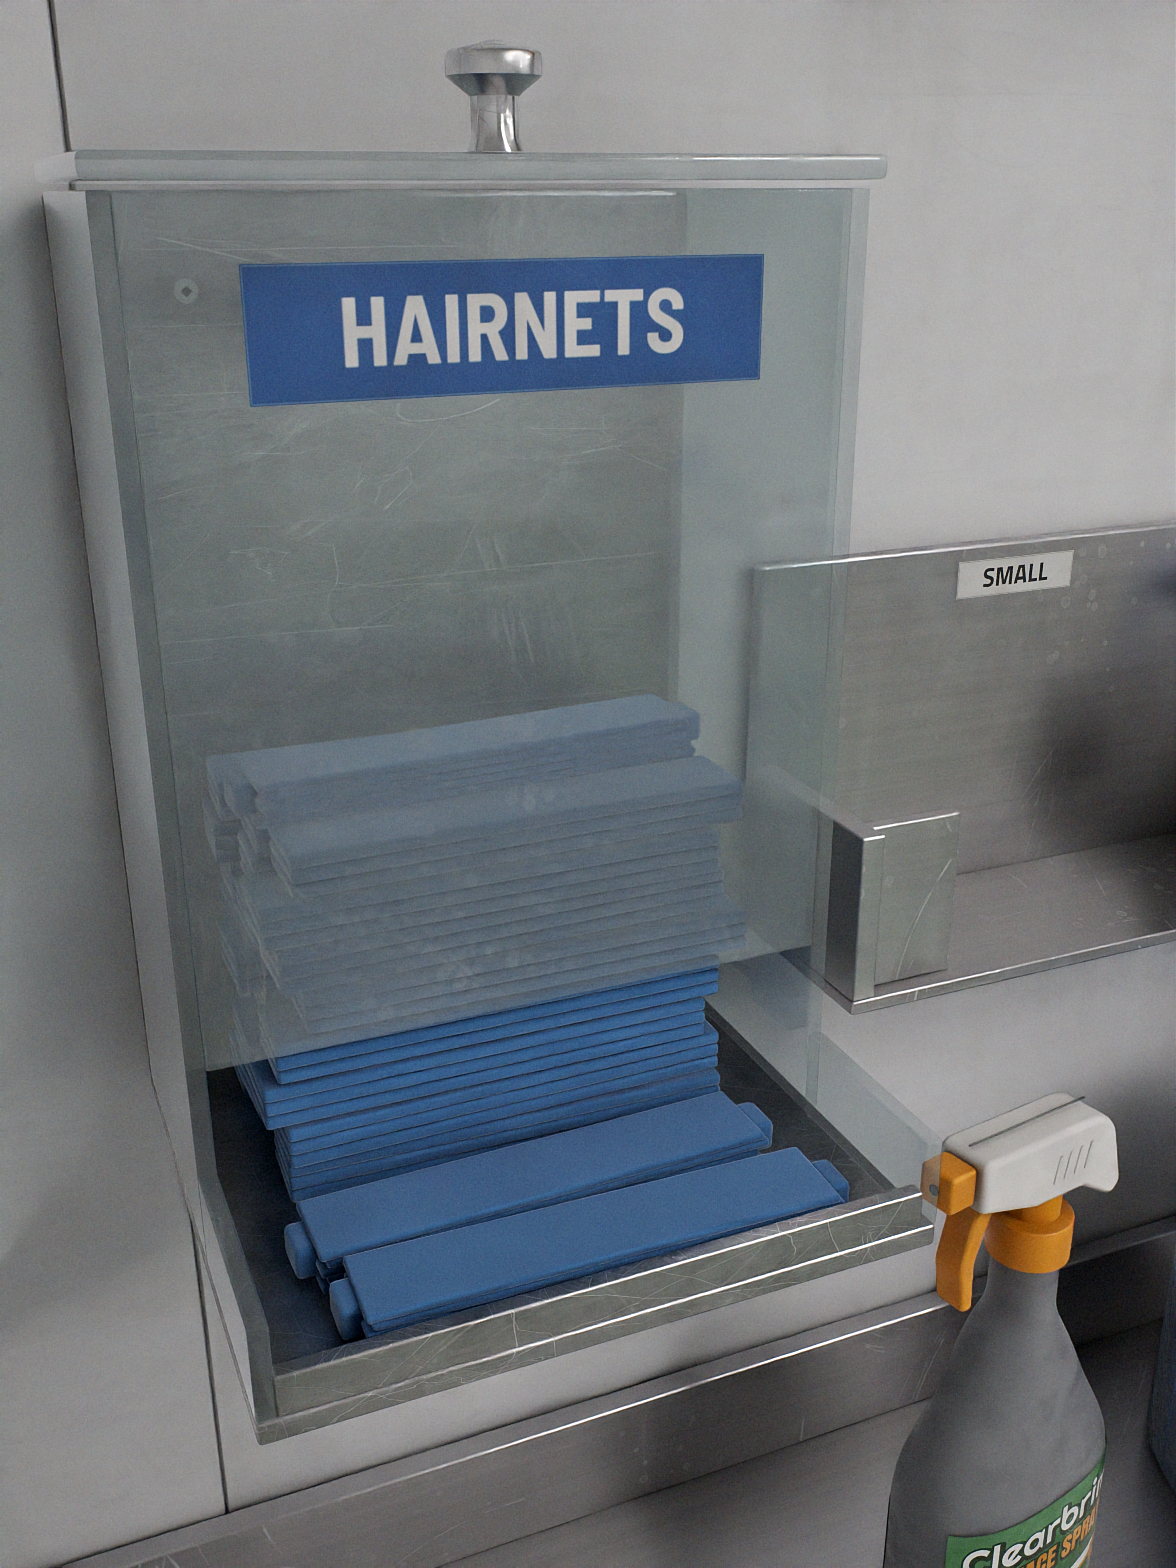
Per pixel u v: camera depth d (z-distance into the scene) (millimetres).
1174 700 723
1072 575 674
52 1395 622
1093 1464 643
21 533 508
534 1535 735
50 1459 632
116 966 572
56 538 513
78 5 464
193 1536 661
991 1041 767
